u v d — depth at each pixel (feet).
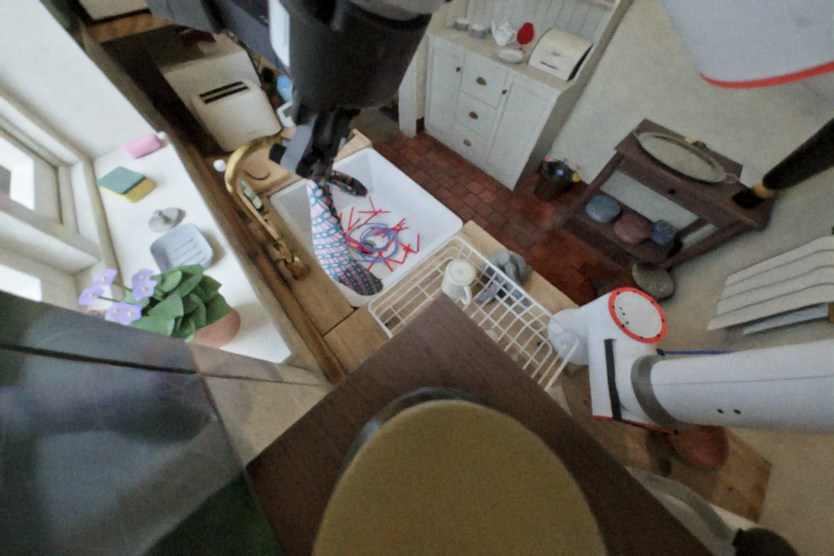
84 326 0.408
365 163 3.533
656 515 0.484
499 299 2.221
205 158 3.186
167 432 0.418
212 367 0.664
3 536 0.185
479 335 0.673
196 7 0.368
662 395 1.125
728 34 0.228
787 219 3.453
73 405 0.315
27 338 0.315
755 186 3.568
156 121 2.401
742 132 4.187
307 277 2.344
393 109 9.046
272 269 2.190
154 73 3.545
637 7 4.278
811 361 0.709
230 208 2.502
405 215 3.699
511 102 5.702
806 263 2.339
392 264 3.350
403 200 3.461
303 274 2.297
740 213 3.661
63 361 0.340
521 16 5.589
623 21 4.520
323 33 0.312
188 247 1.461
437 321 0.689
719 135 4.432
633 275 4.598
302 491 0.488
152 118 2.306
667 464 1.570
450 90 6.785
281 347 1.206
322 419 0.557
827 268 2.120
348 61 0.345
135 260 1.420
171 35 3.299
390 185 3.497
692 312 3.776
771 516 1.472
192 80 2.875
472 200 7.050
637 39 4.524
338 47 0.326
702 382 0.979
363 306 2.217
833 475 1.366
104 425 0.335
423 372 0.619
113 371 0.403
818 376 0.682
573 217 6.870
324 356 1.801
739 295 2.789
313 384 1.354
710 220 4.079
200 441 0.467
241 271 1.414
